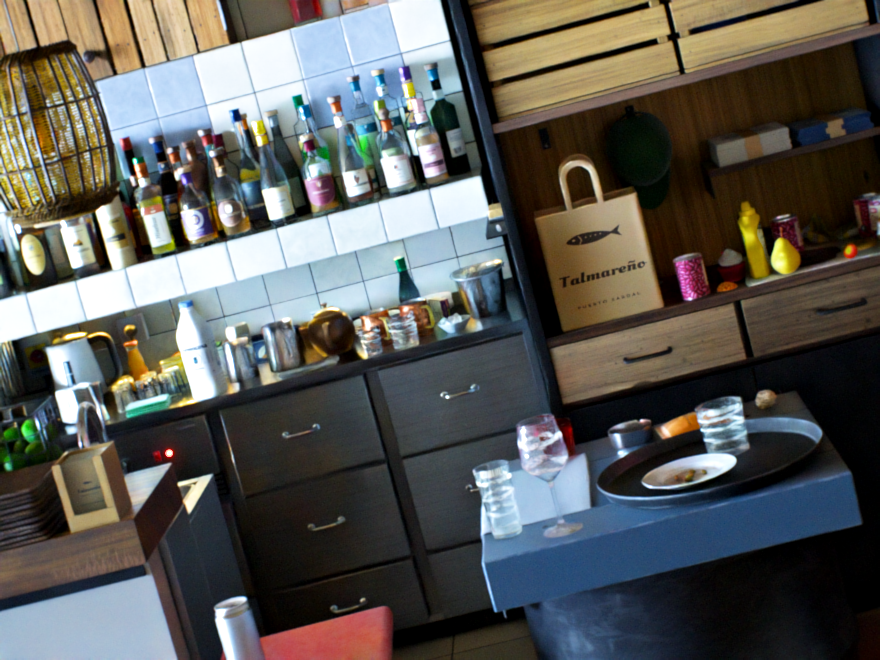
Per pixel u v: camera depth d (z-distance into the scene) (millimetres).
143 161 5520
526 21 4668
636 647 3191
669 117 5132
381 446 5430
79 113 3623
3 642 3745
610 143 5072
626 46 5058
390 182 5383
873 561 4870
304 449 5438
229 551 4343
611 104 5131
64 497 3605
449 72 5598
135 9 5586
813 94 5107
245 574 5512
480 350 5368
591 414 4827
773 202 5163
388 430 5466
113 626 3731
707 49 4662
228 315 5906
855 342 4769
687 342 4785
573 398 4821
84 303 5456
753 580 3171
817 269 4750
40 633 3739
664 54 4672
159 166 5615
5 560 3620
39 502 3606
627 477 3377
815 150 4905
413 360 5394
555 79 4691
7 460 3838
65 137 3612
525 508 3370
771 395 3606
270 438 5436
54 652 3745
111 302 5453
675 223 5183
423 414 5407
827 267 4742
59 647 3743
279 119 5641
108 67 5619
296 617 5530
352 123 5635
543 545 3131
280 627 5585
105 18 5594
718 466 3262
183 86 5633
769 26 4648
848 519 3094
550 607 3283
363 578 5501
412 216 5377
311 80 5617
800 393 4798
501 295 5512
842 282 4743
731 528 3104
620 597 3178
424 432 5417
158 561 3781
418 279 5865
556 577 3130
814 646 3241
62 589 3714
